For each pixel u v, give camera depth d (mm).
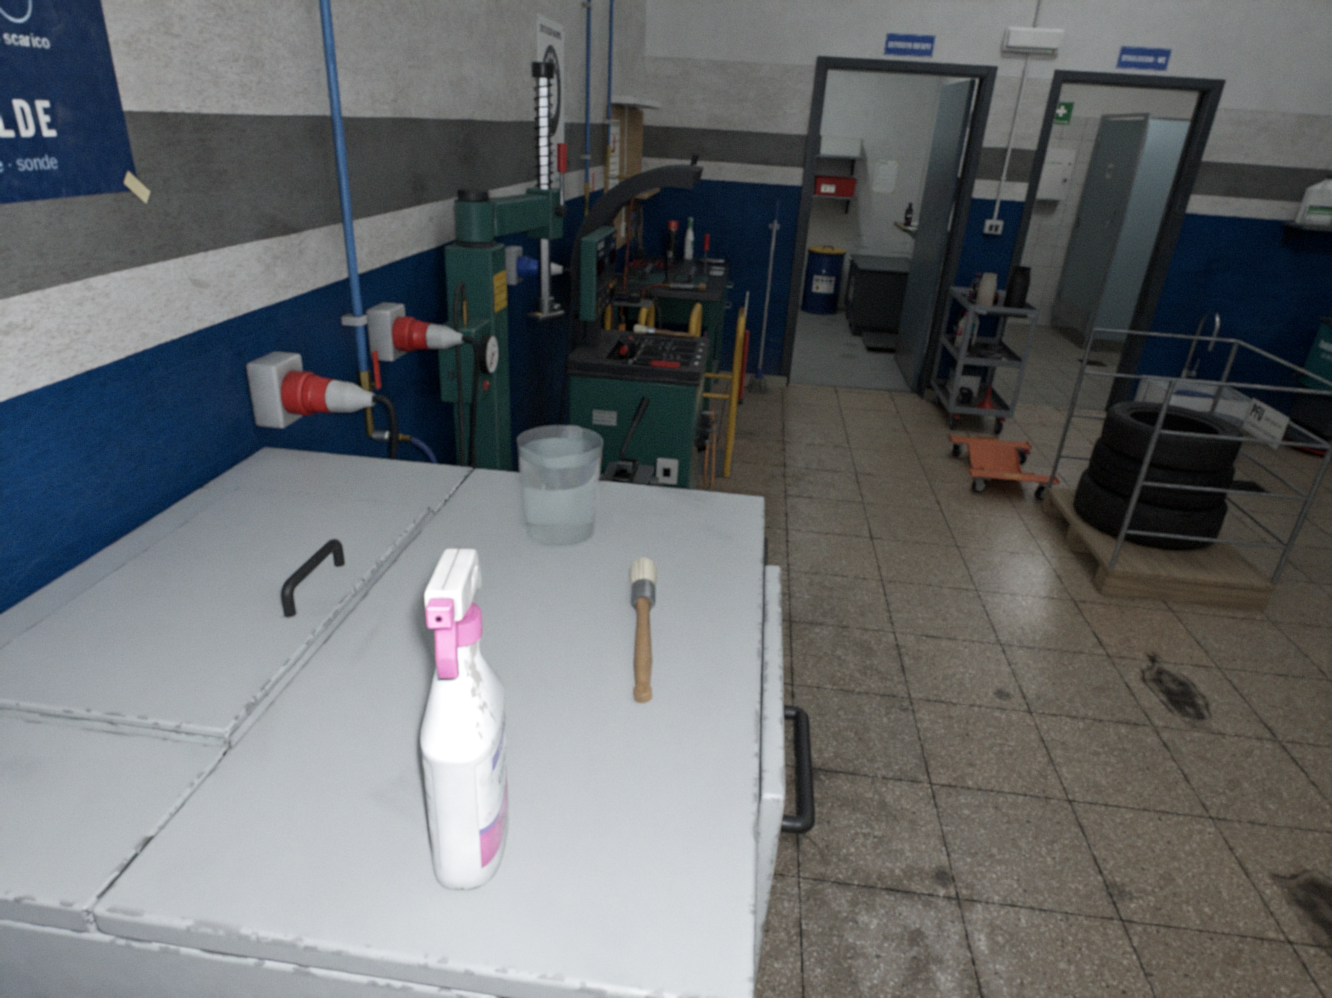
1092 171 7840
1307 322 5400
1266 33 4764
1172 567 3469
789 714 1107
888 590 3406
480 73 2360
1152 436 3176
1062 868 2144
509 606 1008
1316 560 3889
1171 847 2228
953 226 5462
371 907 619
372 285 1830
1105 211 7450
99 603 941
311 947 591
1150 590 3447
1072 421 5646
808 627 3119
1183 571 3441
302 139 1497
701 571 1114
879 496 4286
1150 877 2132
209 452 1324
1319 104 4880
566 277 3683
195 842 664
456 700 586
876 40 5012
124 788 711
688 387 2982
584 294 2911
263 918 606
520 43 2694
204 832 673
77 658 848
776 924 1946
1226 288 5371
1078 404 6028
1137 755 2562
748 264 5665
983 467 4661
